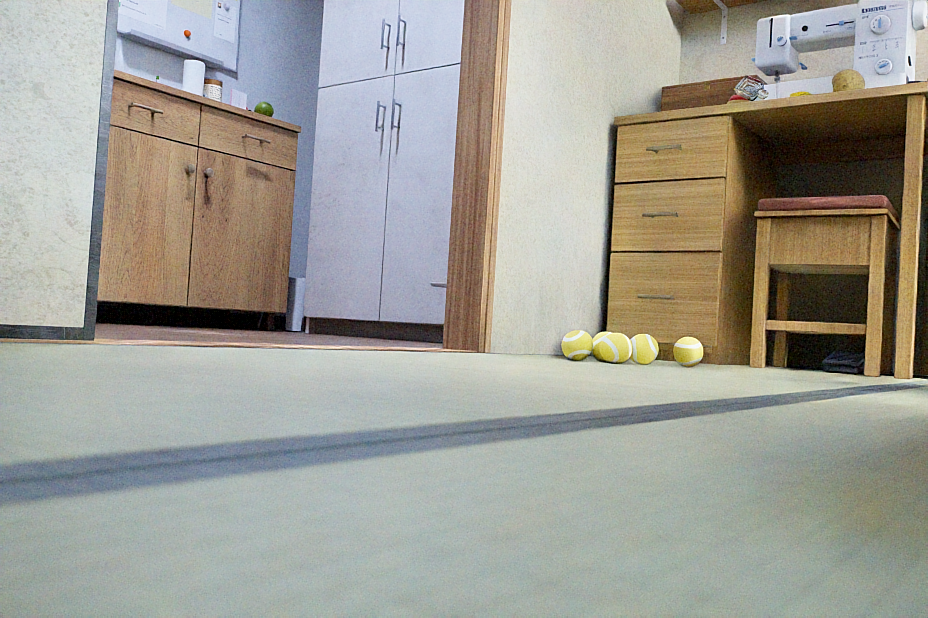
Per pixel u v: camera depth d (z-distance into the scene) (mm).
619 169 2418
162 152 2763
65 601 154
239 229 3025
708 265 2244
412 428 446
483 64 1992
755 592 187
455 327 1997
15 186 1126
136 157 2689
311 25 3755
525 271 2112
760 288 2151
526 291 2119
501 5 1980
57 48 1166
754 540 237
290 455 334
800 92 2142
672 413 637
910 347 1950
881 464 417
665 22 2747
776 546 231
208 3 3301
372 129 3062
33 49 1139
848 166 2511
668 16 2765
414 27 2968
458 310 1995
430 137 2894
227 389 609
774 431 548
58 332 1179
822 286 2535
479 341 1955
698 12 2814
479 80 1997
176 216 2814
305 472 299
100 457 304
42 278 1160
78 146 1195
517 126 2060
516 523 240
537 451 388
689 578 195
